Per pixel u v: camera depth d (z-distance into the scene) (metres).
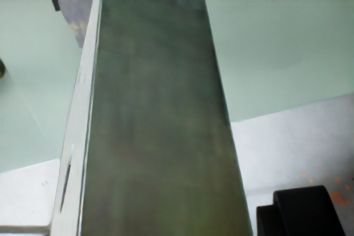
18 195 2.259
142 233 0.068
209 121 0.088
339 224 0.062
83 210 0.068
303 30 0.429
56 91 0.581
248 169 1.670
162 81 0.093
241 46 0.459
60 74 0.568
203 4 0.118
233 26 0.455
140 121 0.084
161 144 0.081
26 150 0.720
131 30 0.103
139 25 0.105
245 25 0.450
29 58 0.579
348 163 1.506
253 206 1.719
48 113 0.600
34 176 2.160
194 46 0.104
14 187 2.249
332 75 0.433
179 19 0.111
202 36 0.108
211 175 0.078
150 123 0.084
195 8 0.116
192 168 0.079
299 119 1.520
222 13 0.455
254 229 1.755
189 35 0.107
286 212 0.065
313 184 1.585
